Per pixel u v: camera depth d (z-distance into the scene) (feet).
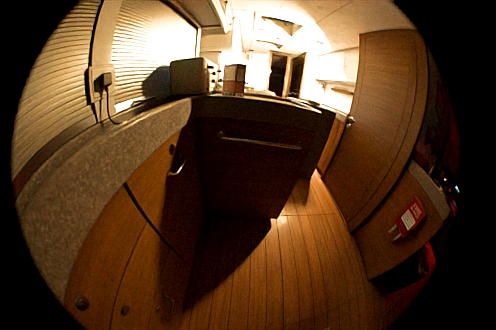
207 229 3.148
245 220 3.489
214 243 2.835
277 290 1.849
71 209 0.212
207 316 1.288
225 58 5.734
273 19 3.958
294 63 8.436
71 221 0.196
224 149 2.215
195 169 2.240
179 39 1.537
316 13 1.714
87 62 0.324
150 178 0.971
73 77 0.259
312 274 2.055
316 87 7.454
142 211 0.862
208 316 1.292
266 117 1.803
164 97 1.731
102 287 0.216
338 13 1.151
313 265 2.260
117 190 0.551
